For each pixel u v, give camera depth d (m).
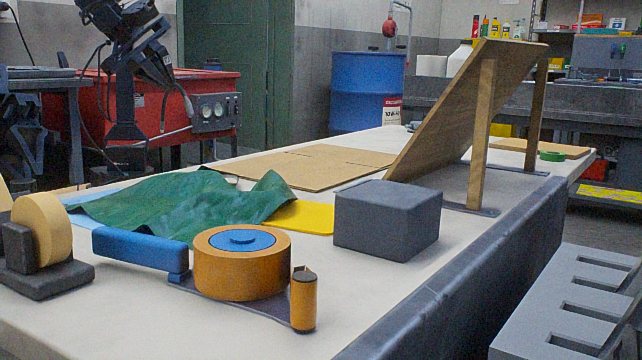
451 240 0.790
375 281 0.640
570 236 3.259
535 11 5.754
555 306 0.240
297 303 0.508
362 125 4.046
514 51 1.020
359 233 0.722
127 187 0.966
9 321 0.523
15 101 0.824
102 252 0.645
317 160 1.277
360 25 4.841
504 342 0.208
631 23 5.298
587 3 5.474
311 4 4.182
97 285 0.603
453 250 0.750
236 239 0.595
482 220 0.890
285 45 4.055
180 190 0.942
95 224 0.799
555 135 3.570
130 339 0.497
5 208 0.628
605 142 5.617
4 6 2.160
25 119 0.845
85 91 2.247
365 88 3.979
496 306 0.268
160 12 3.024
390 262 0.699
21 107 0.823
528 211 0.305
